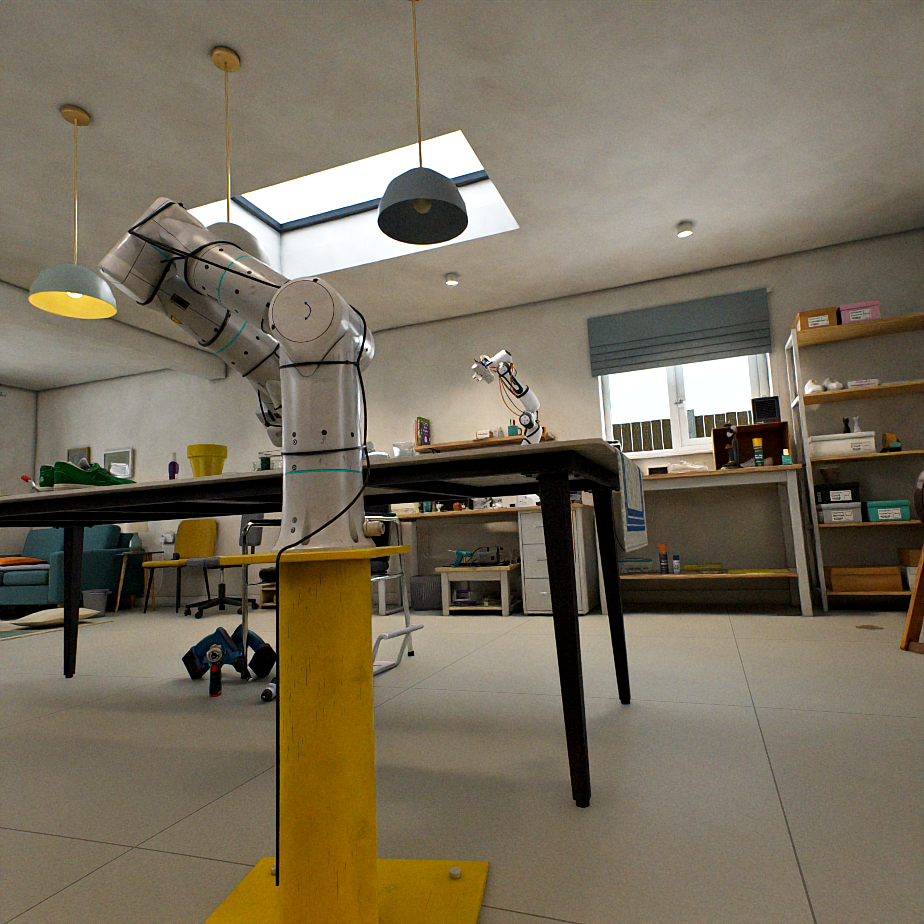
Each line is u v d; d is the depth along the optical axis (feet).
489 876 3.431
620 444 14.540
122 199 10.859
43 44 7.585
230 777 5.071
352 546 2.960
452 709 6.646
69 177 10.192
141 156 9.708
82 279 8.132
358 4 7.153
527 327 16.521
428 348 17.545
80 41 7.550
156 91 8.369
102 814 4.533
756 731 5.567
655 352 15.128
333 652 2.878
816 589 12.984
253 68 8.025
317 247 14.206
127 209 11.178
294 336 3.039
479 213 12.788
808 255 14.228
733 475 12.562
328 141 9.501
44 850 4.058
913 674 7.361
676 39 7.894
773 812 4.042
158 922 3.205
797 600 13.336
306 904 2.742
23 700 8.236
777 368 14.231
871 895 3.158
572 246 13.359
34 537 21.115
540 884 3.334
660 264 14.522
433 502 15.562
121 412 21.656
